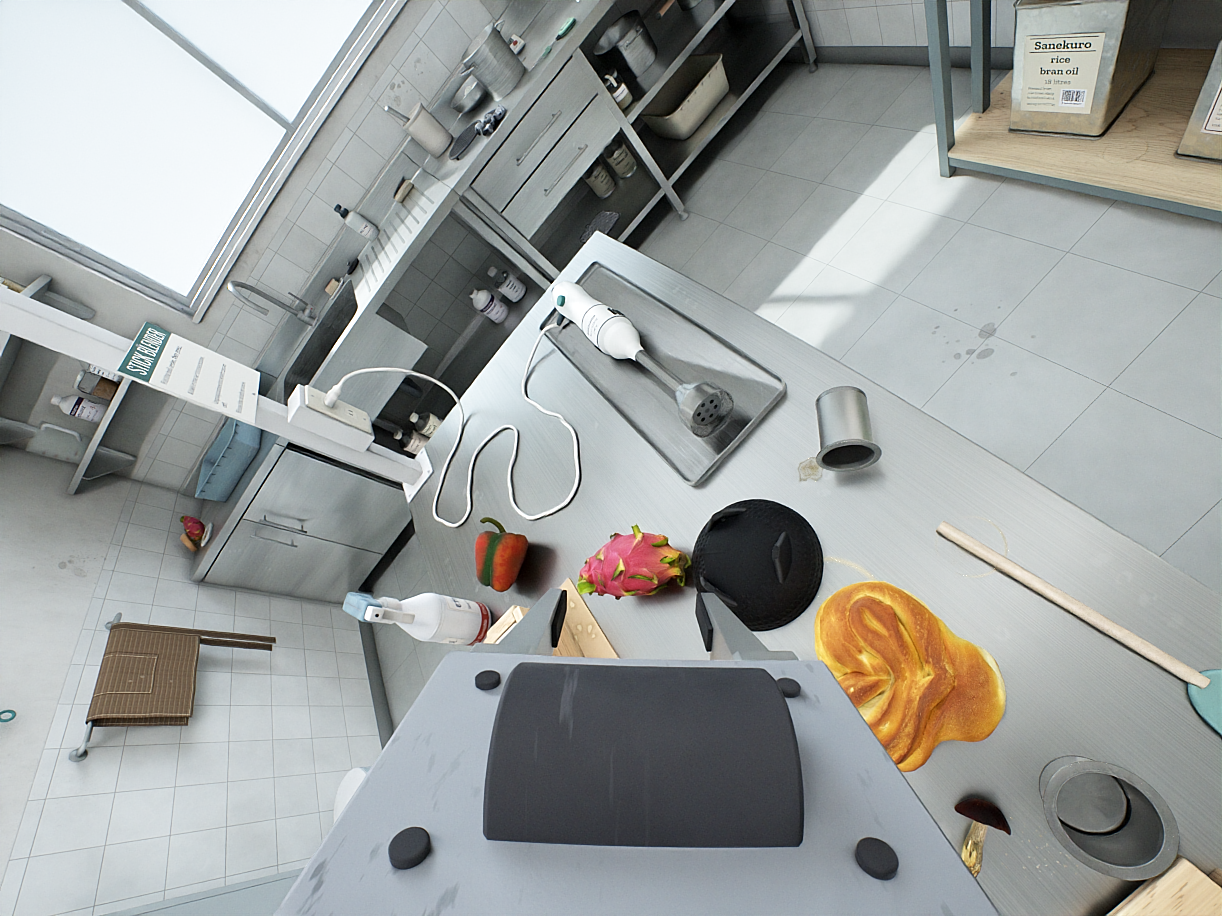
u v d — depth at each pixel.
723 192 2.024
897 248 1.445
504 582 0.651
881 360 1.359
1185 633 0.292
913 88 1.612
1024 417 1.093
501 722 0.075
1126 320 1.025
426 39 1.684
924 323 1.317
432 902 0.059
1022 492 0.378
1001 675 0.340
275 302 1.915
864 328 1.424
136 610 1.672
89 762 1.261
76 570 1.617
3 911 0.957
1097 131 1.081
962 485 0.407
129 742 1.365
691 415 0.537
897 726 0.344
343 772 1.783
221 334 1.933
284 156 1.711
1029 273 1.187
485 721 0.095
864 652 0.370
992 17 1.321
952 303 1.287
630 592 0.515
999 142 1.252
